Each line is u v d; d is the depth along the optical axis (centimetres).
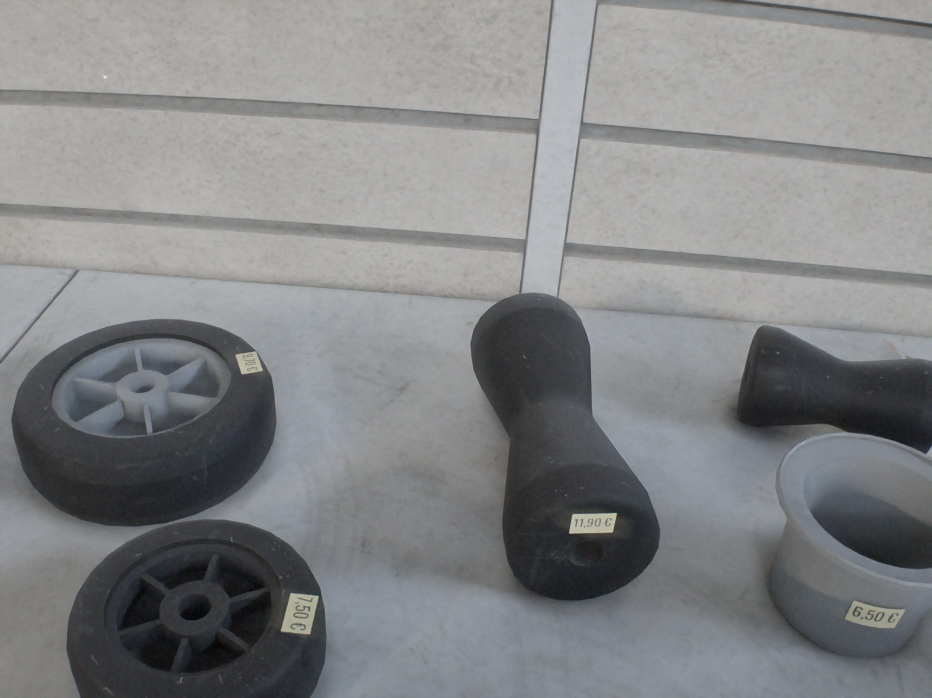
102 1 60.9
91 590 38.8
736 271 70.0
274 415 54.1
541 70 62.2
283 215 69.6
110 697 34.5
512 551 43.3
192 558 42.1
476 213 68.6
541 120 64.1
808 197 66.1
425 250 70.6
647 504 42.9
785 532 45.2
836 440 47.1
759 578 47.9
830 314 71.6
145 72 63.7
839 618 42.2
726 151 64.7
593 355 66.3
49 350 62.5
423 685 41.0
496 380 54.1
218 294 70.7
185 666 37.5
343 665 41.7
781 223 67.5
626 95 62.8
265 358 63.4
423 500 51.9
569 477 42.7
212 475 48.3
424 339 66.8
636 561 44.3
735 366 66.1
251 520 49.6
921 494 45.4
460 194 67.8
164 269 72.9
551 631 44.2
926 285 70.2
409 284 72.4
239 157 67.1
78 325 65.6
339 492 52.0
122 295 69.7
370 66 62.7
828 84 61.3
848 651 43.0
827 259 68.9
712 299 71.5
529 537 42.6
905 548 46.8
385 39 61.6
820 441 46.9
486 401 60.6
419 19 60.7
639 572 44.8
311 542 48.4
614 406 60.9
